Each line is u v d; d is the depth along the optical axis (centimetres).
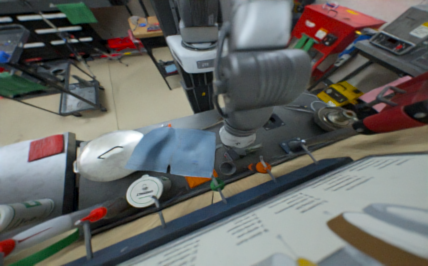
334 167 20.8
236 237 11.0
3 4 131.6
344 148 36.3
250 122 13.5
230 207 17.4
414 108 20.1
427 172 10.9
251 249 9.0
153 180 37.2
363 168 16.1
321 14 133.0
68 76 124.6
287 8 7.3
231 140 20.0
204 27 35.0
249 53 8.1
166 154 48.4
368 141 34.6
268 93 8.9
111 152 44.9
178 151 49.2
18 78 89.8
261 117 13.3
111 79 195.1
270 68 7.9
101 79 194.3
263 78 8.0
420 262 5.2
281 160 47.2
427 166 11.7
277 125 61.1
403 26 87.7
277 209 13.3
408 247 5.9
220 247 10.4
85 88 158.3
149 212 37.5
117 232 30.1
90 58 212.9
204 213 18.6
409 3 113.4
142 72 206.4
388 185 10.9
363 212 8.9
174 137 55.3
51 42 172.8
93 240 30.4
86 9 150.8
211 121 61.0
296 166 34.5
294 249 7.8
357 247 6.6
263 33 8.0
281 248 8.2
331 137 35.5
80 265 15.4
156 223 26.5
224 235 11.9
